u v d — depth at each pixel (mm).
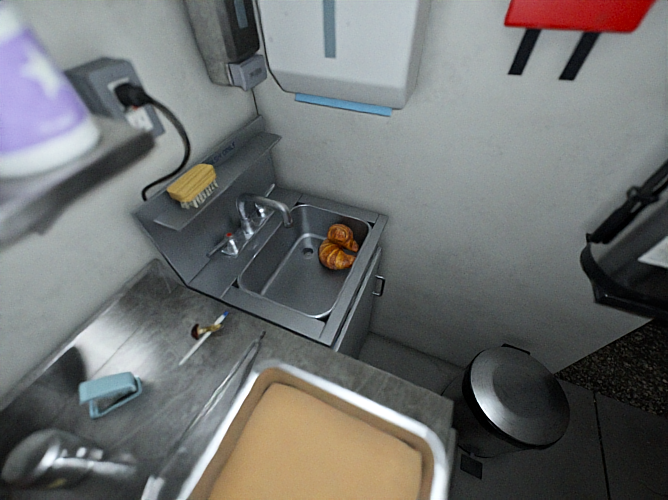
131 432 519
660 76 472
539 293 894
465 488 1145
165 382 573
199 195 622
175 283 712
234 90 734
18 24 215
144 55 516
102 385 516
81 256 517
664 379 1395
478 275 945
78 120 258
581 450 1218
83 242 514
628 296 562
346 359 593
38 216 237
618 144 554
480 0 491
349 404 461
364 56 503
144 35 507
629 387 1373
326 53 525
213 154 700
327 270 923
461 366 1433
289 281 899
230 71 622
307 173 930
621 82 494
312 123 791
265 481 435
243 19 576
